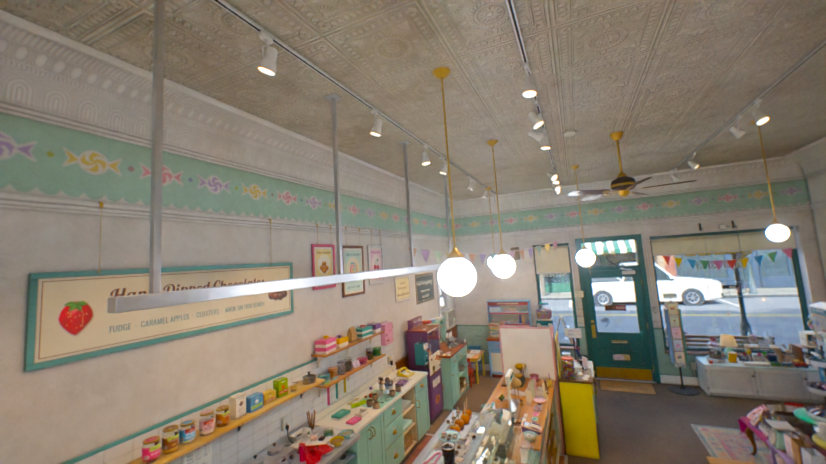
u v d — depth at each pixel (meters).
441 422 5.538
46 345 1.967
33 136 2.016
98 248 2.236
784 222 5.989
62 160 2.121
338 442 3.271
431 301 7.089
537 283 7.741
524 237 7.752
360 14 1.864
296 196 3.902
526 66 2.396
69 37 1.895
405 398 4.902
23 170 1.964
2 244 1.864
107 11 1.729
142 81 2.312
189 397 2.647
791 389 5.441
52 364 1.974
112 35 1.901
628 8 1.954
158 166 1.512
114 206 2.310
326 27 1.948
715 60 2.577
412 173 5.317
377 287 5.259
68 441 2.017
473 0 1.816
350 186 4.818
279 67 2.304
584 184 6.982
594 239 7.159
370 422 3.813
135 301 1.369
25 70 1.943
